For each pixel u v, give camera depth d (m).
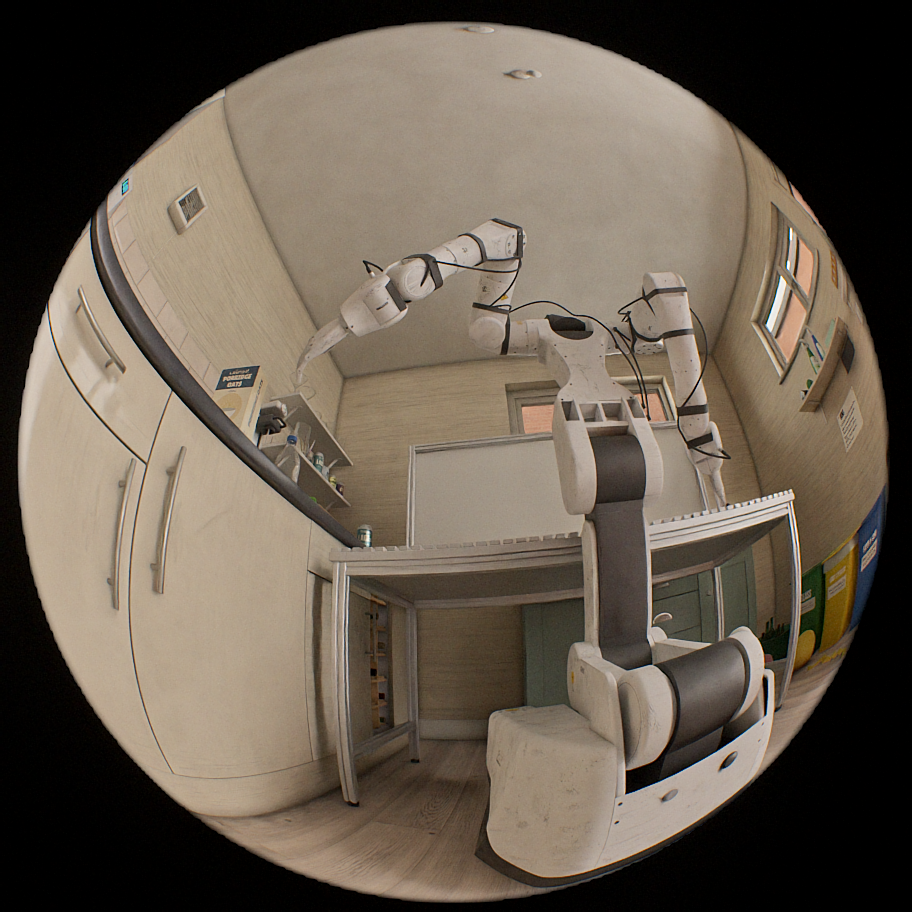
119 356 0.347
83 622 0.184
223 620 0.574
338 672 0.824
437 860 0.301
